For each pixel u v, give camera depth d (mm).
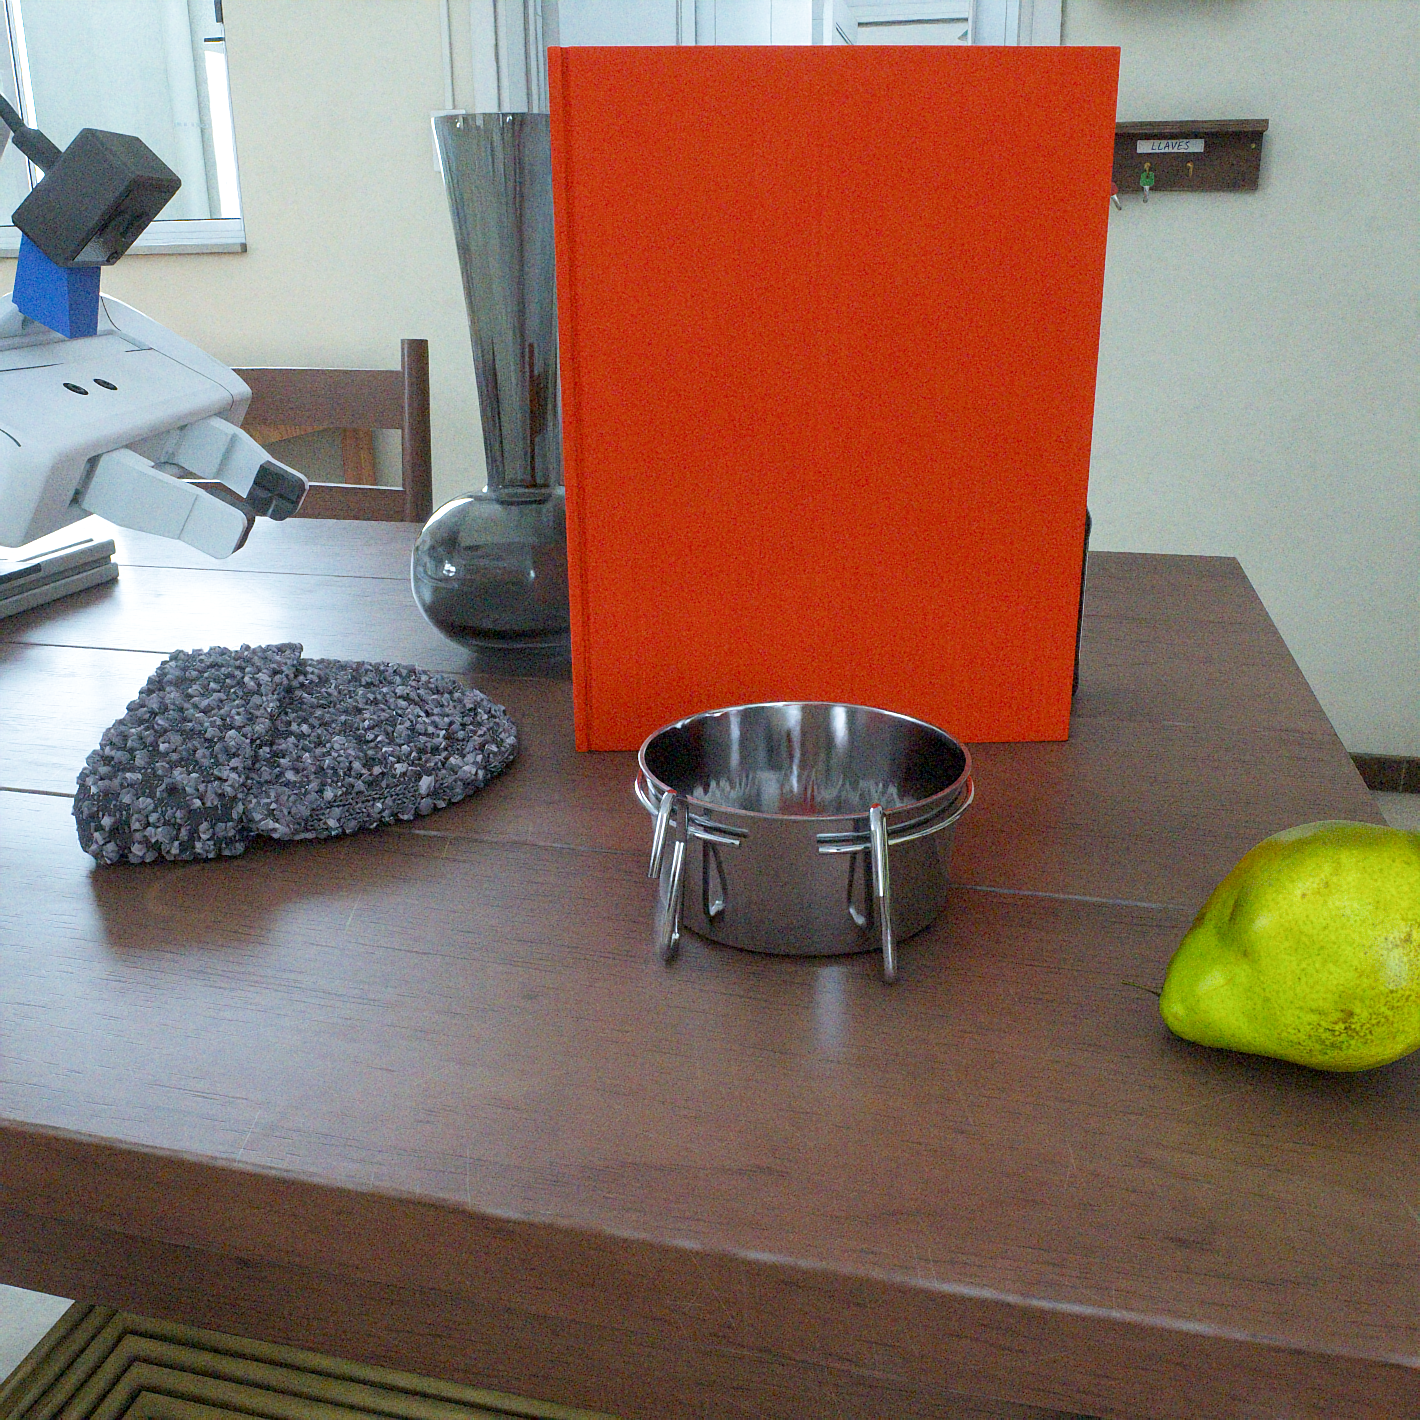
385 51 2574
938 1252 319
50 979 444
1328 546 2433
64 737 673
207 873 522
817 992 434
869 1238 324
